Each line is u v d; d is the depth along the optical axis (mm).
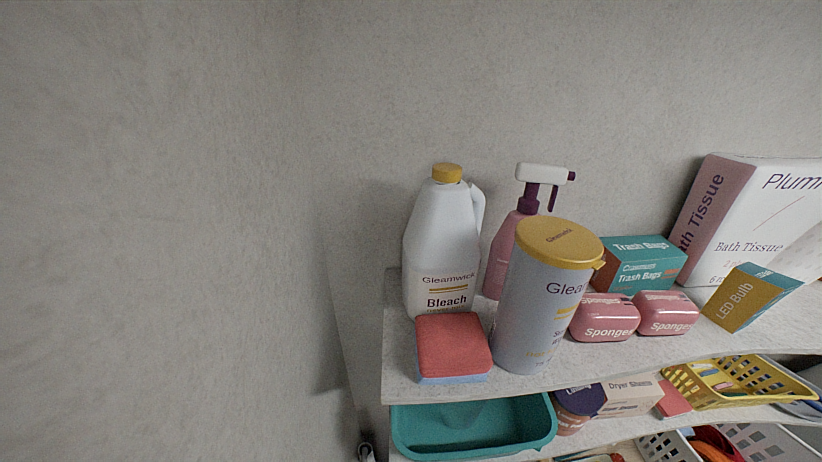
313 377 464
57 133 93
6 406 84
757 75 424
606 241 531
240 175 250
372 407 909
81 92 101
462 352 370
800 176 392
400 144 473
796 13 383
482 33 390
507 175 511
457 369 358
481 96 439
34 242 87
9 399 84
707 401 617
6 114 83
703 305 488
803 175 392
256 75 266
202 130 188
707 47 396
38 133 89
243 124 250
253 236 277
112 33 112
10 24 86
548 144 484
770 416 605
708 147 493
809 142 500
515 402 676
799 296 513
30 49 89
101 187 110
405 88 428
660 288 527
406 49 398
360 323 686
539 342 342
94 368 104
